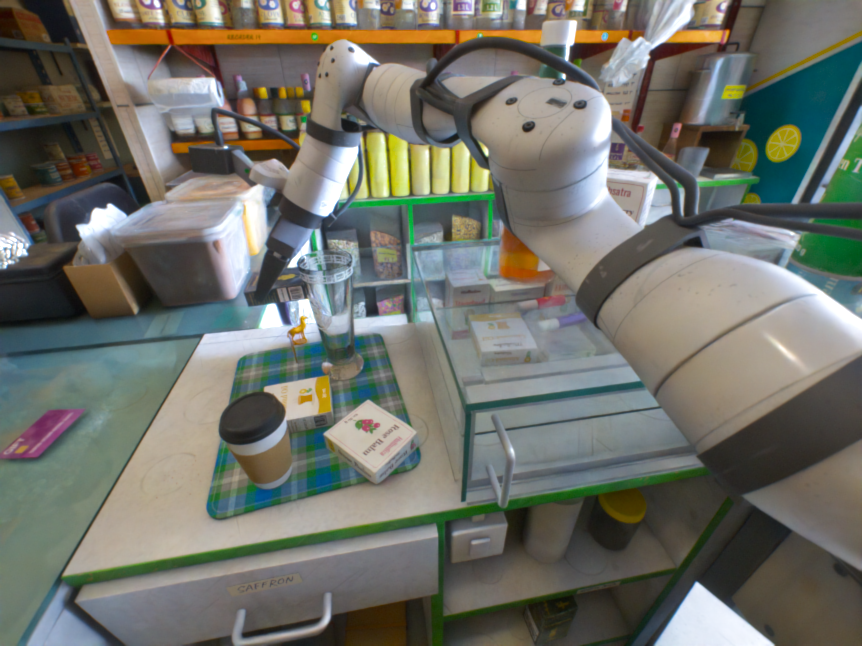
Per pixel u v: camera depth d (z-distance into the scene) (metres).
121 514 0.420
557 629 0.744
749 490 0.166
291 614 0.453
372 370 0.616
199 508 0.424
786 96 1.704
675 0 1.315
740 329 0.169
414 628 0.794
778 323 0.163
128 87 1.240
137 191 3.349
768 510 0.173
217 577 0.385
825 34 1.542
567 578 0.618
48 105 2.299
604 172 0.290
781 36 1.699
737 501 0.447
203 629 0.437
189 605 0.405
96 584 0.379
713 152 1.945
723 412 0.169
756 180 1.760
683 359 0.184
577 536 0.675
